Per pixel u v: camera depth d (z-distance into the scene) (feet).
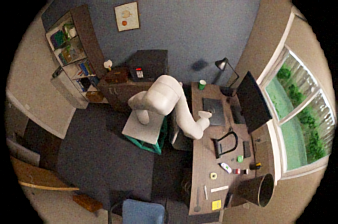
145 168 4.382
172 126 2.107
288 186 0.706
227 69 4.169
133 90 4.081
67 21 1.541
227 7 1.737
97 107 6.129
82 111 5.932
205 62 4.089
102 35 2.918
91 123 5.475
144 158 4.638
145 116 2.603
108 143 4.908
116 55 3.961
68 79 3.849
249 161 2.343
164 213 2.394
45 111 3.000
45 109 2.993
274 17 0.801
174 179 4.145
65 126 4.897
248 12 1.558
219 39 2.990
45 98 2.918
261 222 0.761
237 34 2.558
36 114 2.234
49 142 4.231
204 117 2.071
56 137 4.600
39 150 3.507
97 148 4.691
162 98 0.841
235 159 2.426
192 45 3.464
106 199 3.265
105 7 1.807
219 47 3.301
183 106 1.172
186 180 3.126
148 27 2.883
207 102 3.372
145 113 2.522
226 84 5.012
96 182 3.676
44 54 1.911
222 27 2.513
